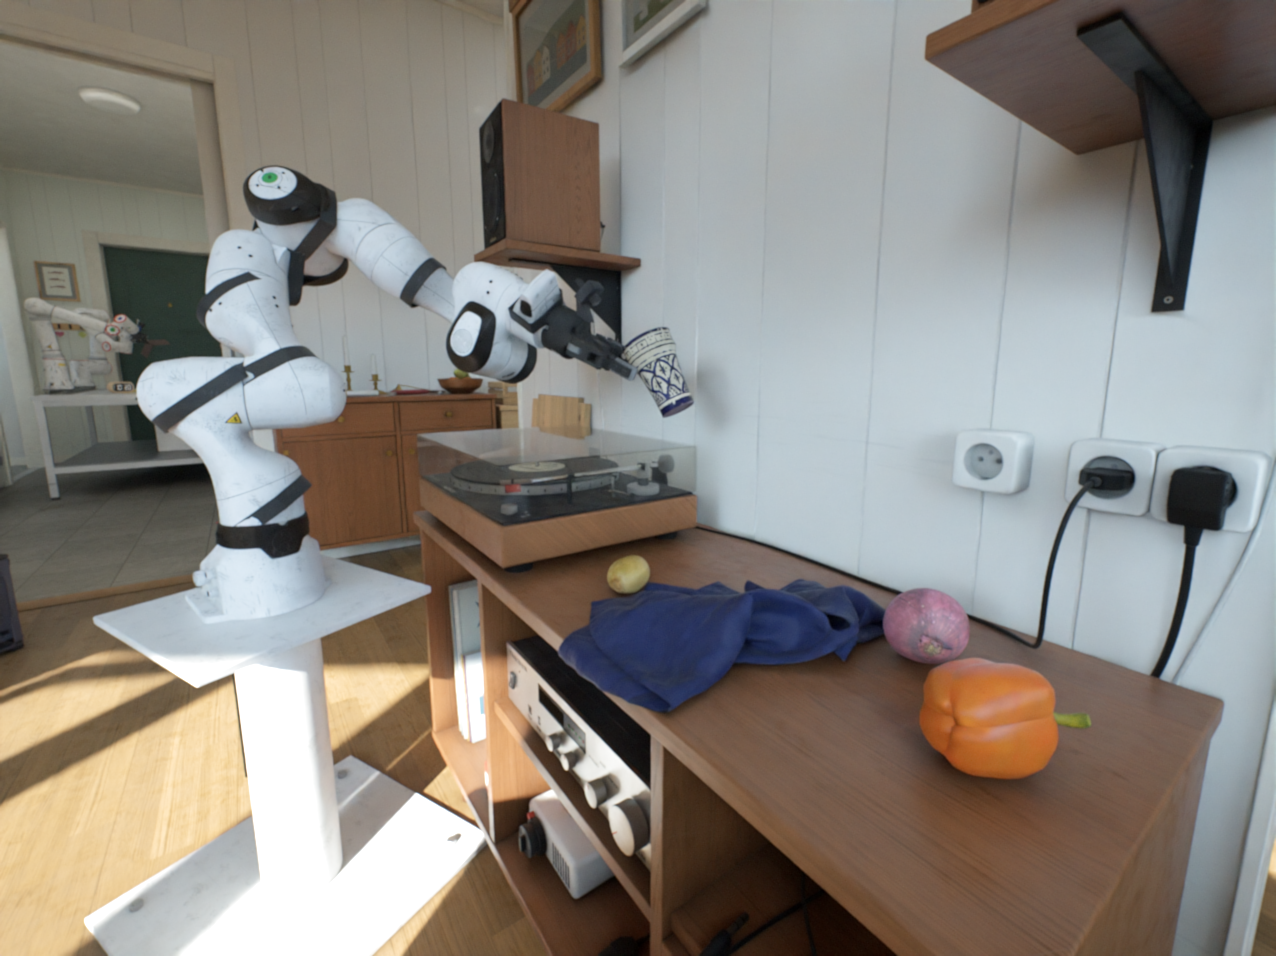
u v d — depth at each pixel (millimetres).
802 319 823
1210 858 511
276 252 929
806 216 800
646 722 462
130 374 5541
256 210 877
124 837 1074
